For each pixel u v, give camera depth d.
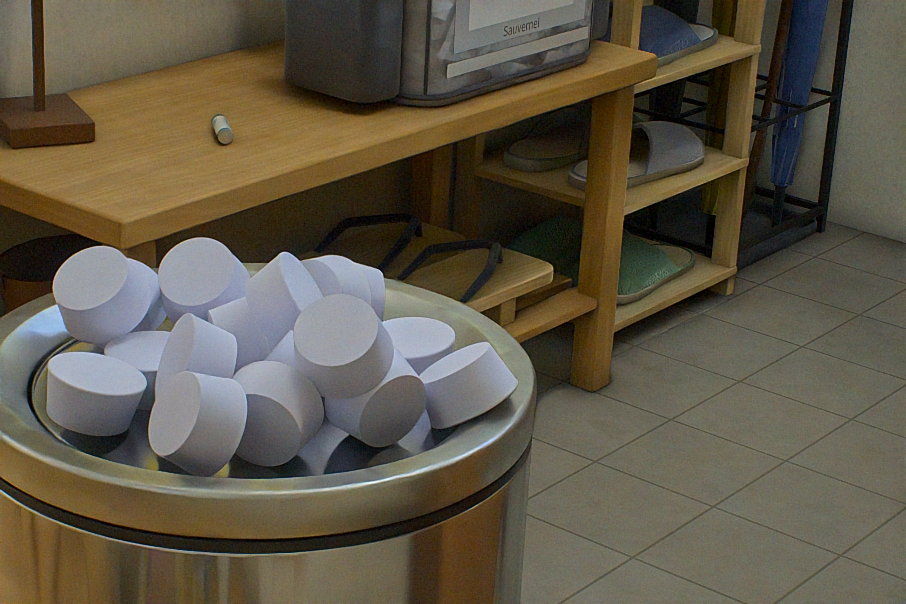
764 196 3.189
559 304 2.470
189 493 0.932
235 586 0.950
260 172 1.924
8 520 0.990
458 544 0.997
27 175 1.883
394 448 1.024
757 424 2.475
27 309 1.123
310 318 0.996
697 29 2.735
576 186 2.634
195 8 2.267
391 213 2.653
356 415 1.002
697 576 2.117
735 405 2.524
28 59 2.096
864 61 3.080
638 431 2.440
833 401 2.550
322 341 0.988
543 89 2.244
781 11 2.911
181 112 2.092
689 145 2.729
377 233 2.527
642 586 2.092
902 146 3.078
